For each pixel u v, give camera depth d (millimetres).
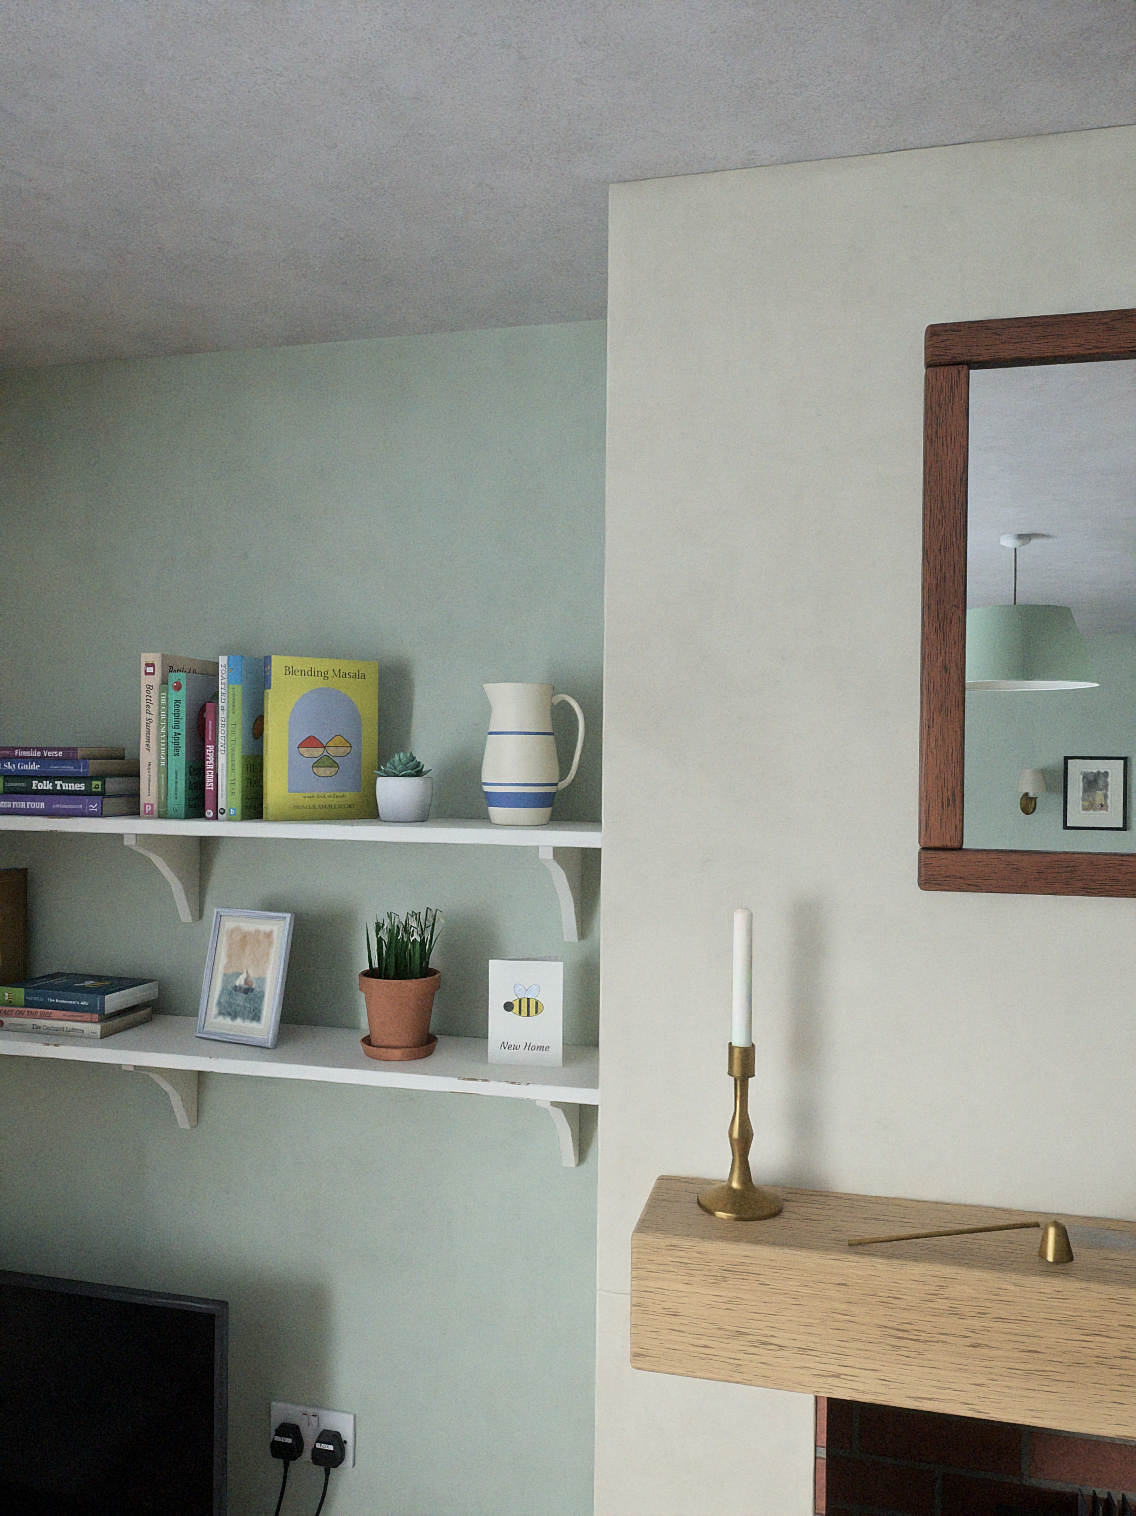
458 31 1039
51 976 1871
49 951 1954
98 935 1931
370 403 1809
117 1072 1923
